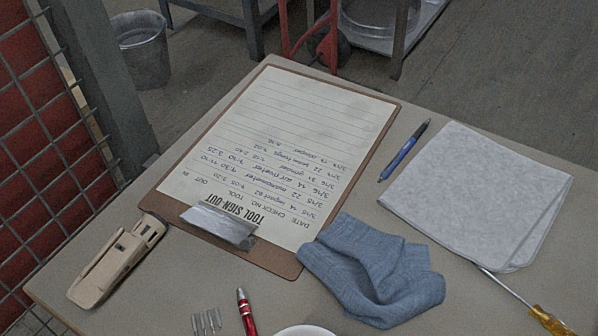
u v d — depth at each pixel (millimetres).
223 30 2491
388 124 704
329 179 645
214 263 579
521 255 556
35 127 627
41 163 656
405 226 597
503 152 651
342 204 620
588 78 2116
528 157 655
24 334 1513
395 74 2150
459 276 551
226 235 576
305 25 2479
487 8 2490
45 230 706
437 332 512
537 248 562
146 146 741
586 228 580
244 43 2411
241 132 709
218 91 2193
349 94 748
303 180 646
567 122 1957
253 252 582
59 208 712
